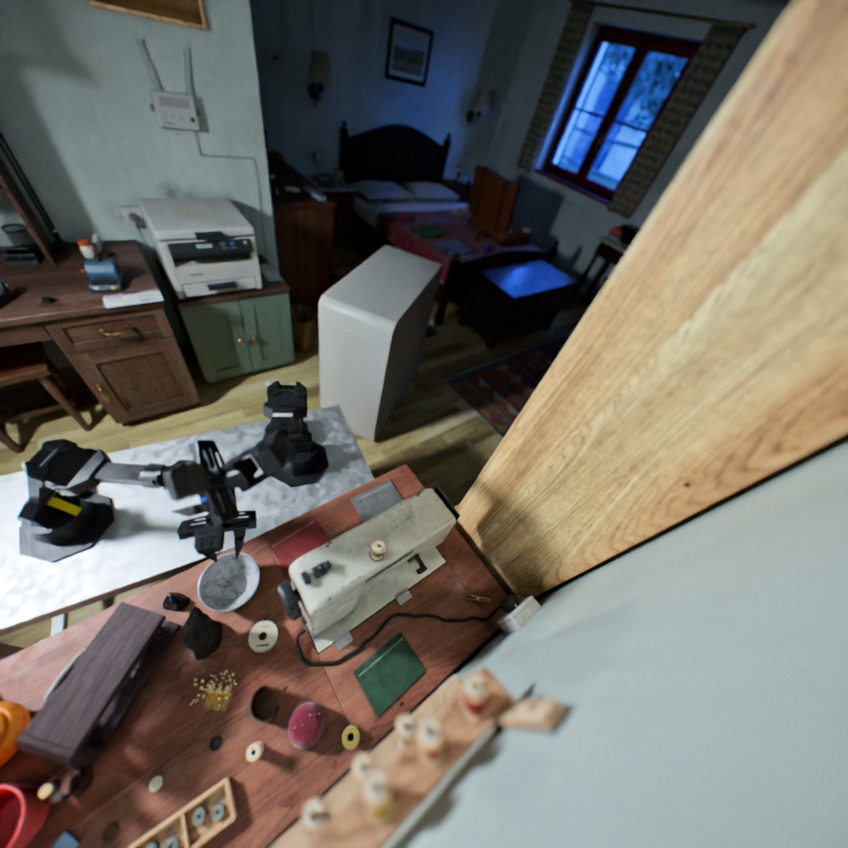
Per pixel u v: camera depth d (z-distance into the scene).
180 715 0.666
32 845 0.541
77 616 1.319
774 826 0.124
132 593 1.400
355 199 3.576
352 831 0.287
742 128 0.344
